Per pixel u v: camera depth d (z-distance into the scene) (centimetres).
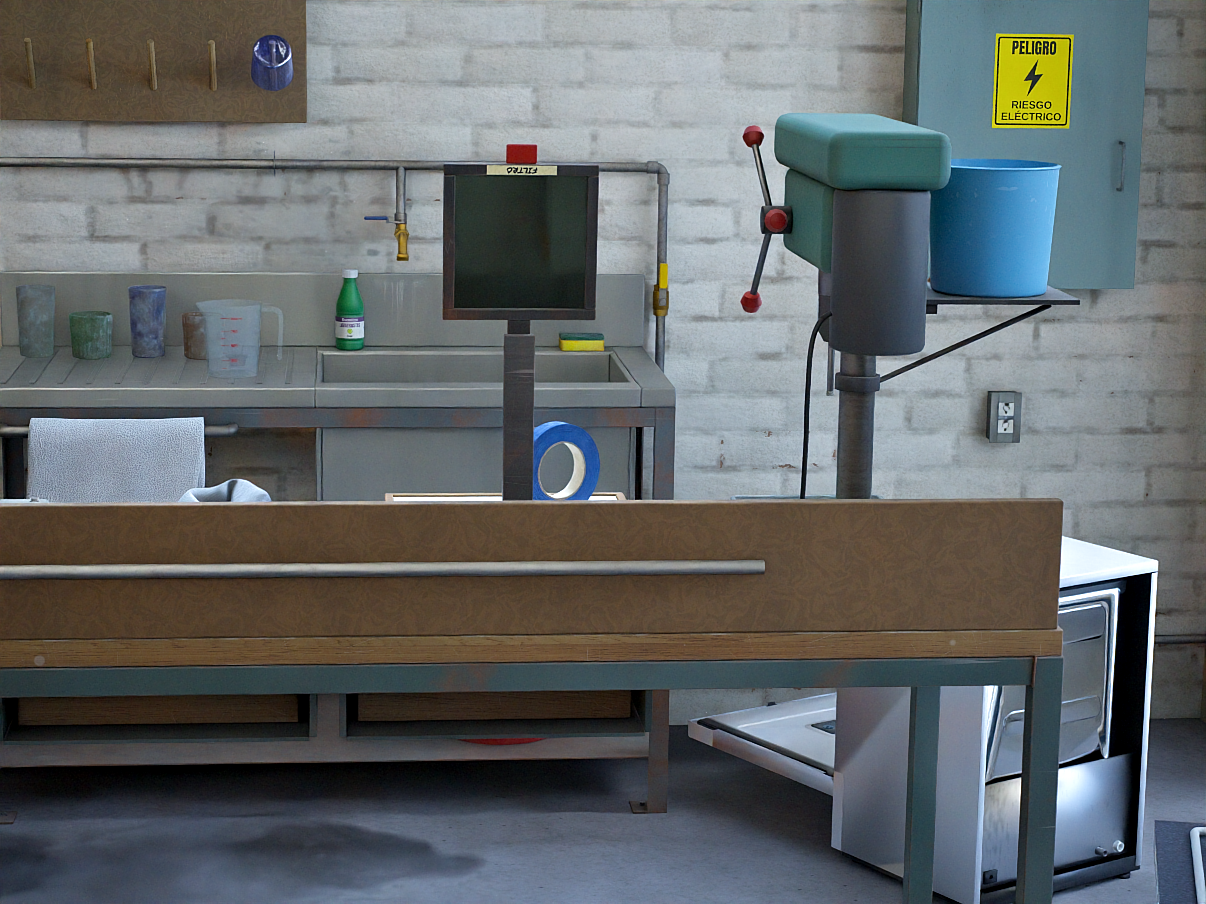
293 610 323.2
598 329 563.4
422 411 506.8
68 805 525.7
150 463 496.5
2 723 347.3
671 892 481.6
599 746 530.9
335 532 321.9
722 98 563.4
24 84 541.0
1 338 551.1
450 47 555.9
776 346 574.5
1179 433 588.0
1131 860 492.7
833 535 328.5
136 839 506.0
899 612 331.2
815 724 534.5
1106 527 590.0
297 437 567.8
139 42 541.8
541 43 557.8
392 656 325.4
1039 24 552.5
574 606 326.8
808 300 573.5
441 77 556.6
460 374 554.0
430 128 558.3
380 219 544.7
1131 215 562.1
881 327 328.4
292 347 556.1
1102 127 557.9
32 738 349.2
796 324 574.5
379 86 555.7
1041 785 337.1
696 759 563.3
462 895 478.3
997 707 470.7
